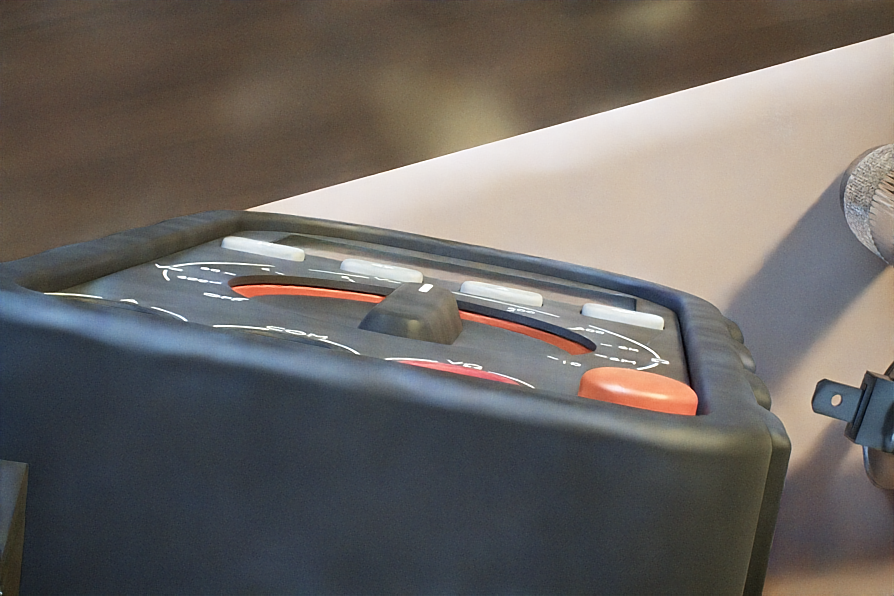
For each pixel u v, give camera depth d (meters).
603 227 0.345
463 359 0.222
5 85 0.354
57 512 0.194
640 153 0.343
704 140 0.342
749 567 0.203
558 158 0.344
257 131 0.351
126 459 0.193
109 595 0.194
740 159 0.342
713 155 0.342
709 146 0.342
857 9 0.337
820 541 0.349
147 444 0.192
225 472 0.192
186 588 0.193
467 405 0.189
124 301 0.221
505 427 0.189
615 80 0.343
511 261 0.339
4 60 0.354
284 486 0.191
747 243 0.343
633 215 0.344
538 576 0.190
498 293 0.289
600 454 0.188
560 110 0.345
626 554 0.189
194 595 0.193
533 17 0.343
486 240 0.347
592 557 0.189
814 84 0.339
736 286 0.345
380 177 0.347
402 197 0.348
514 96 0.345
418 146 0.348
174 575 0.193
